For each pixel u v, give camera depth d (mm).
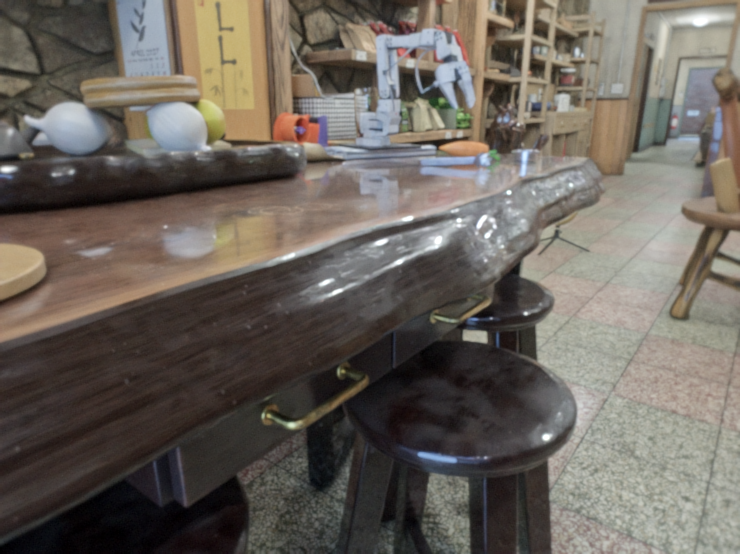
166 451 307
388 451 579
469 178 904
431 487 1261
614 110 7113
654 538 1110
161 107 796
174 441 310
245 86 1906
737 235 3790
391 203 662
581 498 1225
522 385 684
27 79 1605
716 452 1389
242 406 350
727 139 2204
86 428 278
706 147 8159
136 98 769
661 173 7505
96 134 821
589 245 3516
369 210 616
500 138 3782
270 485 1269
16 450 254
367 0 2926
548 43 4563
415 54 3174
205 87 1763
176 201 679
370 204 655
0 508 244
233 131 1895
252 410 432
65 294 335
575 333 2130
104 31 1758
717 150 4904
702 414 1562
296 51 2527
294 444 1424
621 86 6971
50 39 1637
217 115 882
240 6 1826
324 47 2694
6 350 264
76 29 1680
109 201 679
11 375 263
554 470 1320
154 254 428
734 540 1105
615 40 6905
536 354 1124
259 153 839
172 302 343
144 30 1685
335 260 466
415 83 3541
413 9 3358
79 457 271
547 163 1157
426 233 571
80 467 270
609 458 1365
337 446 1327
